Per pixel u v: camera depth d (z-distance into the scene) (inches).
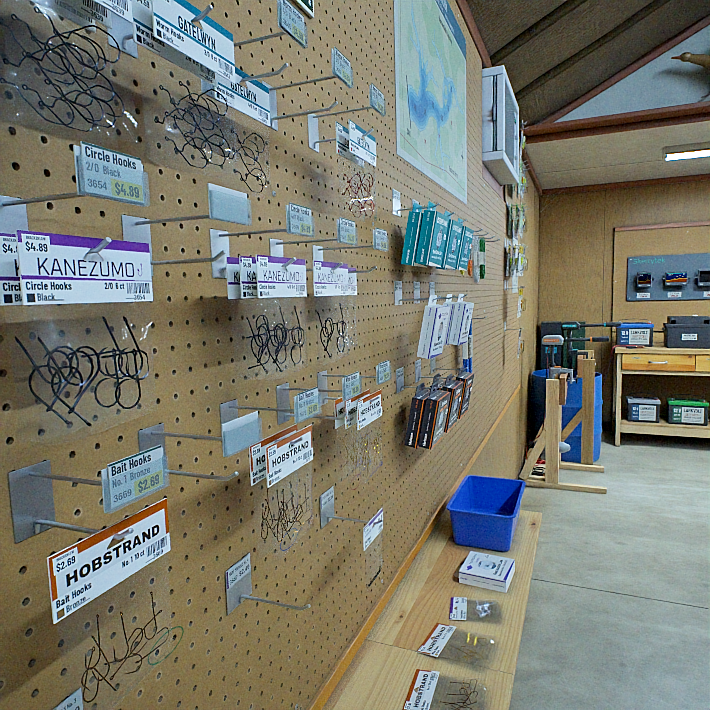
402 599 49.23
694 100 124.71
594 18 96.99
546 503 143.84
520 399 160.70
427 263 45.40
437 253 47.28
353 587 40.29
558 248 213.98
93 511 18.58
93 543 14.61
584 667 81.44
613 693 76.11
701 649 84.80
